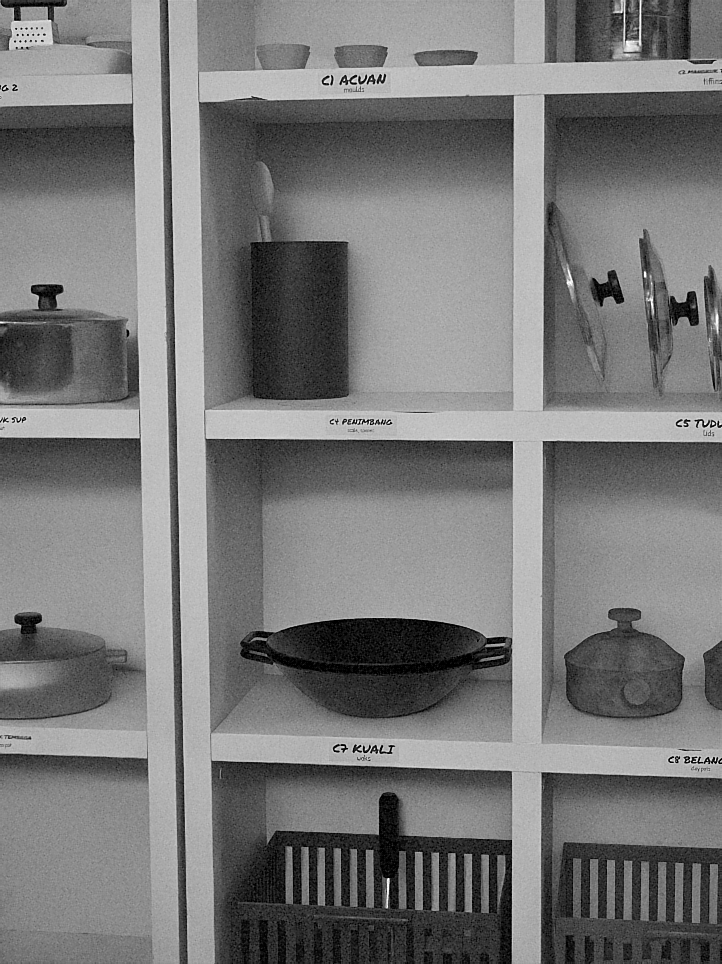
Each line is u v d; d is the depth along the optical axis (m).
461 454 2.383
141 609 2.477
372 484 2.406
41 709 2.215
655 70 1.978
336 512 2.418
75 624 2.494
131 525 2.464
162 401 2.108
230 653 2.250
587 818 2.417
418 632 2.370
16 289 2.449
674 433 2.022
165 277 2.091
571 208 2.323
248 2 2.317
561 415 2.039
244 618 2.330
